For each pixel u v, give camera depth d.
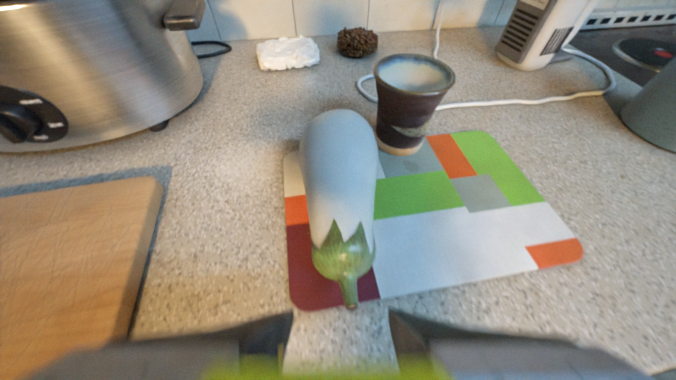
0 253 0.208
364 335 0.191
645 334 0.195
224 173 0.289
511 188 0.278
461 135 0.332
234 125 0.343
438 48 0.502
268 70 0.437
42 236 0.218
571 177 0.294
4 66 0.220
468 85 0.417
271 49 0.438
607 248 0.239
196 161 0.301
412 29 0.560
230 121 0.348
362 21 0.530
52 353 0.167
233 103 0.375
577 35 0.567
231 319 0.197
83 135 0.282
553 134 0.342
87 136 0.285
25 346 0.169
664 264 0.230
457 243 0.236
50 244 0.214
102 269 0.201
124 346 0.059
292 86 0.407
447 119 0.359
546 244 0.236
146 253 0.225
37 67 0.228
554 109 0.378
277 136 0.331
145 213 0.235
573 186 0.286
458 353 0.054
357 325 0.195
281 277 0.217
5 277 0.196
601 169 0.303
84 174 0.285
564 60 0.472
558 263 0.225
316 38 0.522
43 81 0.236
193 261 0.225
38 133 0.266
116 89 0.269
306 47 0.438
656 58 0.484
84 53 0.238
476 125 0.352
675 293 0.214
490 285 0.216
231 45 0.495
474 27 0.572
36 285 0.193
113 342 0.065
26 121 0.243
